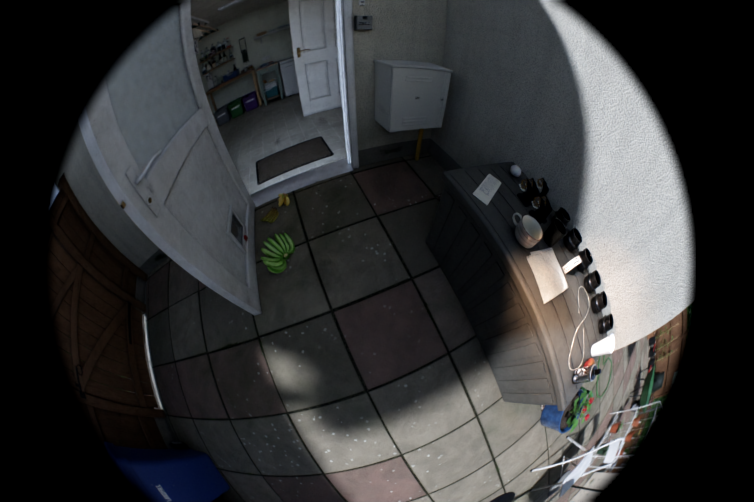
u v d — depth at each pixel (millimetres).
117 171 123
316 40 1163
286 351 1030
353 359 1025
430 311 1127
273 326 1087
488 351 946
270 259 1180
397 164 1633
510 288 682
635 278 253
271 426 817
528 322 614
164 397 718
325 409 896
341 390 947
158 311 1058
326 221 1383
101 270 425
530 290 579
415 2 344
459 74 850
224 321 1083
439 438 801
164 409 654
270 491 531
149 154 271
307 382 960
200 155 644
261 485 548
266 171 1642
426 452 759
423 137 1558
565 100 330
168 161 383
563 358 451
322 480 655
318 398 922
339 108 2205
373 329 1090
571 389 379
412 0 327
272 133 1993
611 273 440
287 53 2032
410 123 1141
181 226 499
